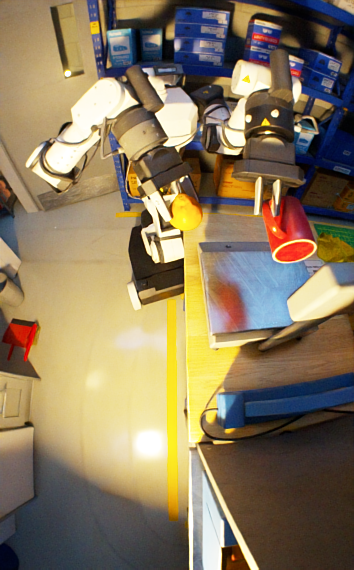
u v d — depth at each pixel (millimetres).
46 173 397
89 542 689
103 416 1139
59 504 807
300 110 1417
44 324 1402
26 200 1810
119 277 1612
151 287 1344
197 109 585
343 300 200
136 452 1044
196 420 464
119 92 261
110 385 1237
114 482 937
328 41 789
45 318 1424
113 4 683
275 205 313
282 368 528
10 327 1363
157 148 334
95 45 715
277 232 308
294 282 538
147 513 844
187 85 1322
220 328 474
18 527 647
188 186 407
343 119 1387
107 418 1135
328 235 755
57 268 1634
